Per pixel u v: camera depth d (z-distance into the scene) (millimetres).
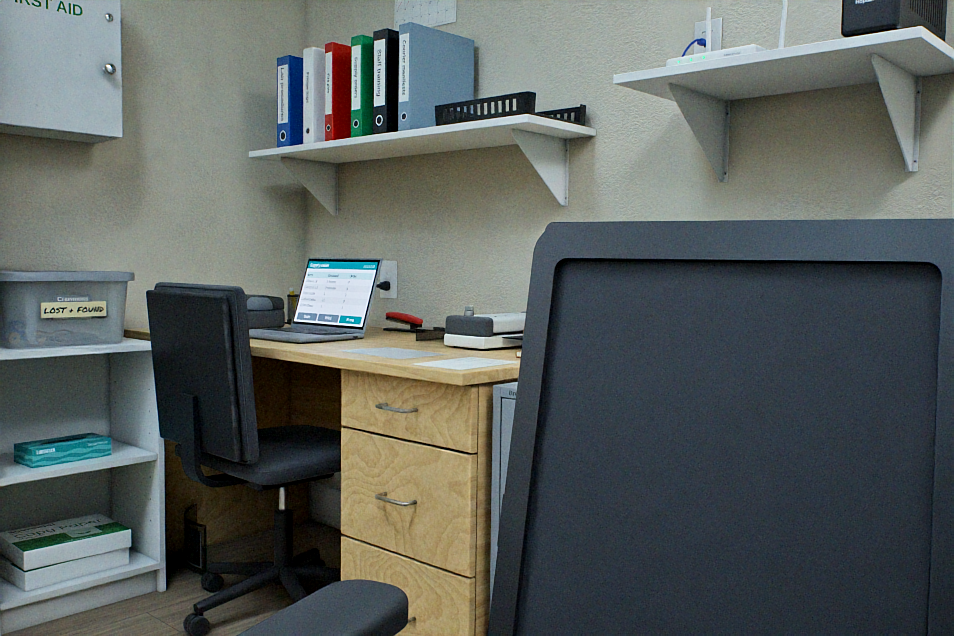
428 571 1863
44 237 2511
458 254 2674
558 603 966
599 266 1028
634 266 1009
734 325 948
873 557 846
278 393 3083
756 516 898
